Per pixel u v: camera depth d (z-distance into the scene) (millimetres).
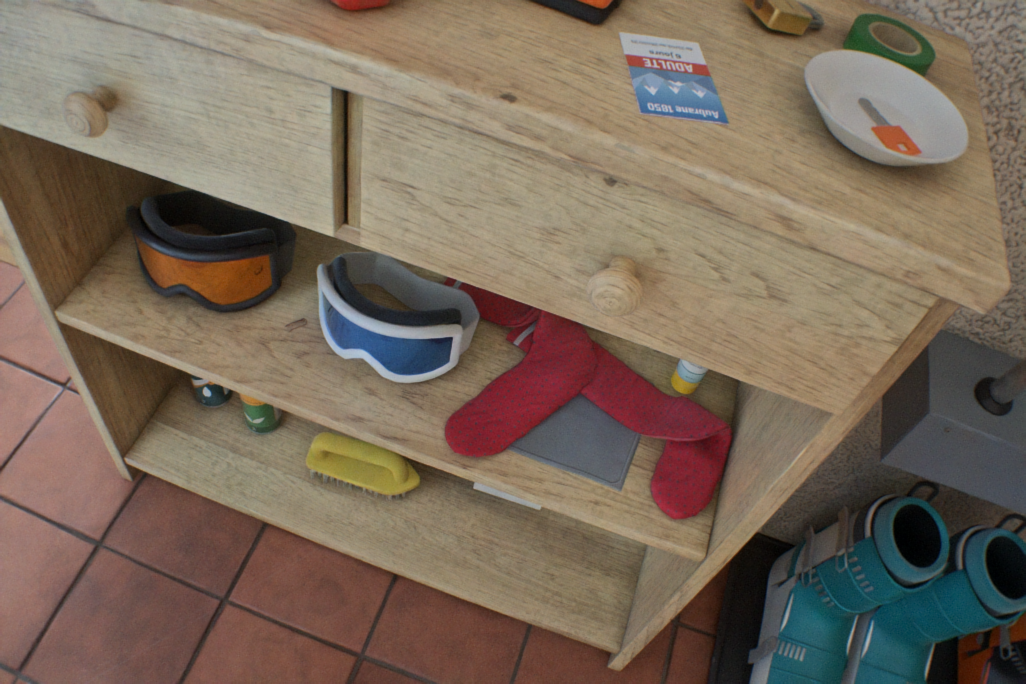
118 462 1103
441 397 849
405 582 1132
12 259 1346
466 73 441
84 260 856
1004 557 924
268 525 1148
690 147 434
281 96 484
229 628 1050
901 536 968
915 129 476
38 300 816
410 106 451
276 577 1104
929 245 421
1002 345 814
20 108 565
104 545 1088
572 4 490
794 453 629
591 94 448
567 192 475
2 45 519
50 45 506
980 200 457
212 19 444
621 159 436
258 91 486
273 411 1123
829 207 424
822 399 540
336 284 859
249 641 1044
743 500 730
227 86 490
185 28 454
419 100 446
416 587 1130
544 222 499
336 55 439
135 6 451
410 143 483
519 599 1071
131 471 1130
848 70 487
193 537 1115
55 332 859
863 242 425
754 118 463
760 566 1228
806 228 431
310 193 543
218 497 1085
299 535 1143
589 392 873
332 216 554
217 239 802
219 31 449
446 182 498
